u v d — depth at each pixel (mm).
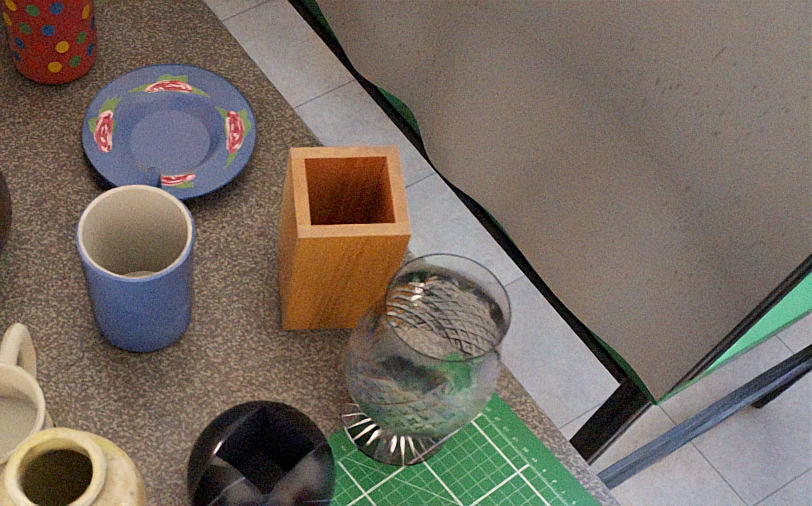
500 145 787
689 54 579
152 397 648
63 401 647
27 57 731
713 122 593
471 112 787
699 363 729
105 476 478
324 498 557
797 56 528
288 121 744
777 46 533
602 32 636
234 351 663
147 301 594
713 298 672
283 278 653
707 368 771
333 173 605
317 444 551
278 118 745
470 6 731
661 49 596
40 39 710
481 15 721
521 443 632
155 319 618
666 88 607
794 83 539
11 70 764
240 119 722
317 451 548
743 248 630
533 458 628
